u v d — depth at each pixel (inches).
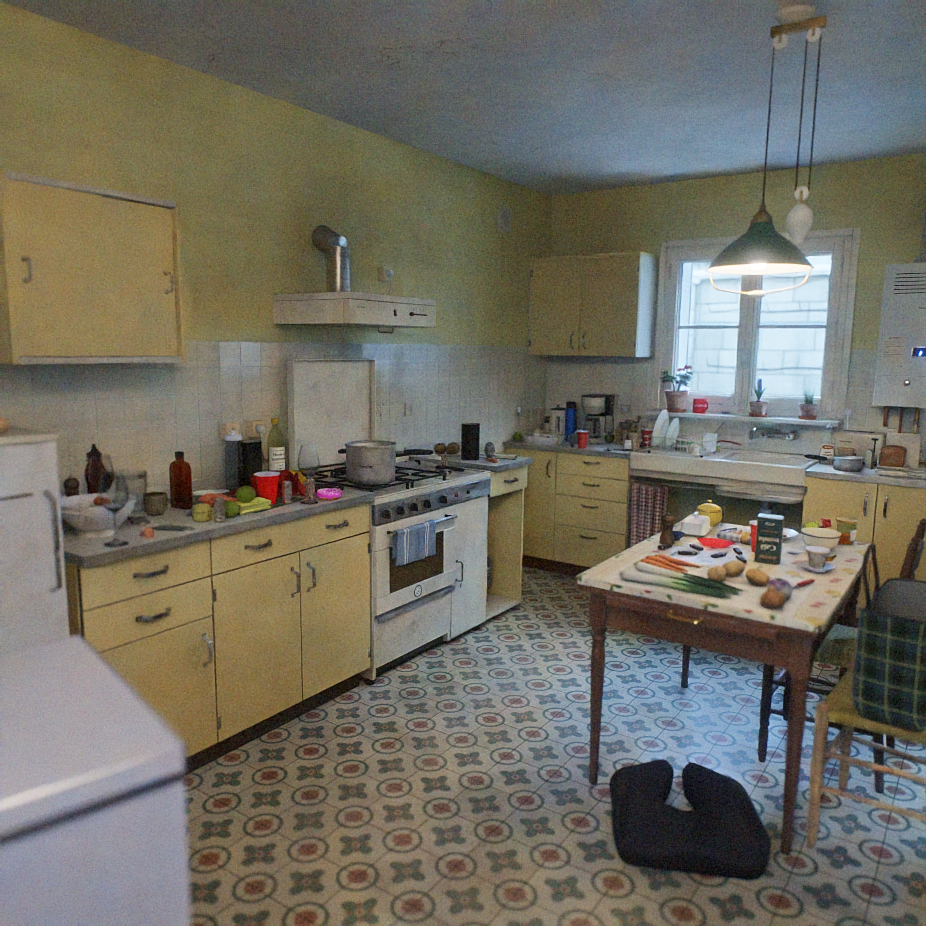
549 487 197.04
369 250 153.97
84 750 47.07
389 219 157.98
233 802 98.76
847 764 101.90
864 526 155.88
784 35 96.61
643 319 192.24
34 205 90.50
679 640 94.34
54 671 58.21
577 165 176.47
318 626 119.71
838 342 174.89
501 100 130.80
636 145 158.55
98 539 93.84
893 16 96.25
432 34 103.55
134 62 110.08
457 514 148.21
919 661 81.39
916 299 157.53
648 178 188.94
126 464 115.17
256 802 98.83
